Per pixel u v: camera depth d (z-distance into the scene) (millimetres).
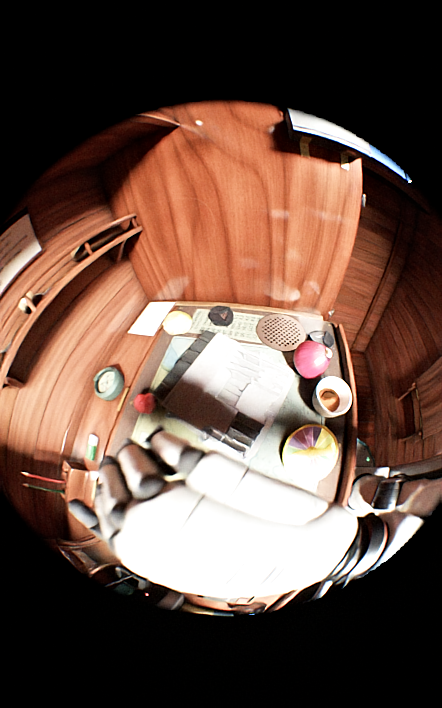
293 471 213
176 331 382
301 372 291
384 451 639
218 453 75
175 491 56
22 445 105
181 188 208
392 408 713
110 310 389
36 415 171
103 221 244
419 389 445
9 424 84
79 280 259
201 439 268
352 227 188
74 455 250
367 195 304
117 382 331
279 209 222
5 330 89
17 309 112
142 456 86
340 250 248
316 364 267
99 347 373
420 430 345
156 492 54
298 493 61
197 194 222
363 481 308
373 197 287
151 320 480
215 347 337
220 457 72
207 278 424
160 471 74
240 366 311
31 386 167
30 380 165
